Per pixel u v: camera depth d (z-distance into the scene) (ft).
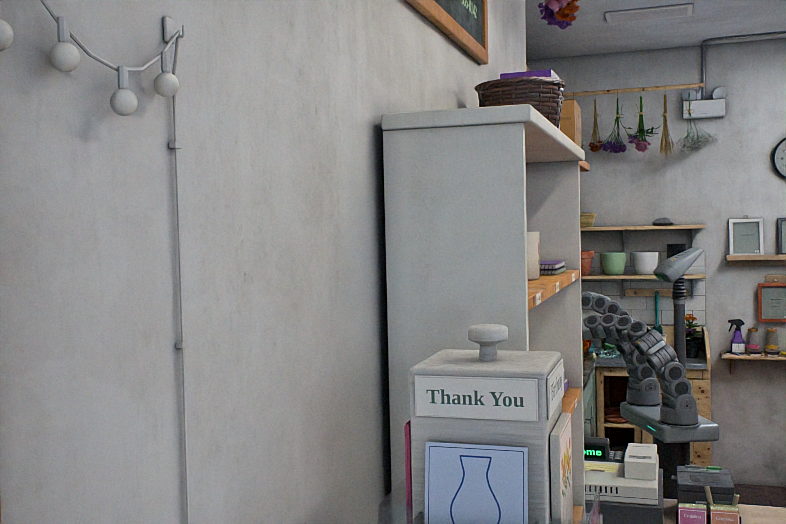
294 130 3.422
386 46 4.572
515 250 4.171
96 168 2.232
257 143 3.109
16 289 1.956
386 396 4.504
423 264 4.310
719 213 19.175
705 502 8.047
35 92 2.023
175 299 2.579
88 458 2.190
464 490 3.152
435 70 5.548
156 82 2.415
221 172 2.855
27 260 1.990
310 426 3.542
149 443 2.445
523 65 9.027
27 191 1.992
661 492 8.030
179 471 2.593
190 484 2.652
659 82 19.422
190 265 2.662
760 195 18.916
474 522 3.131
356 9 4.131
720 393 19.340
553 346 6.898
